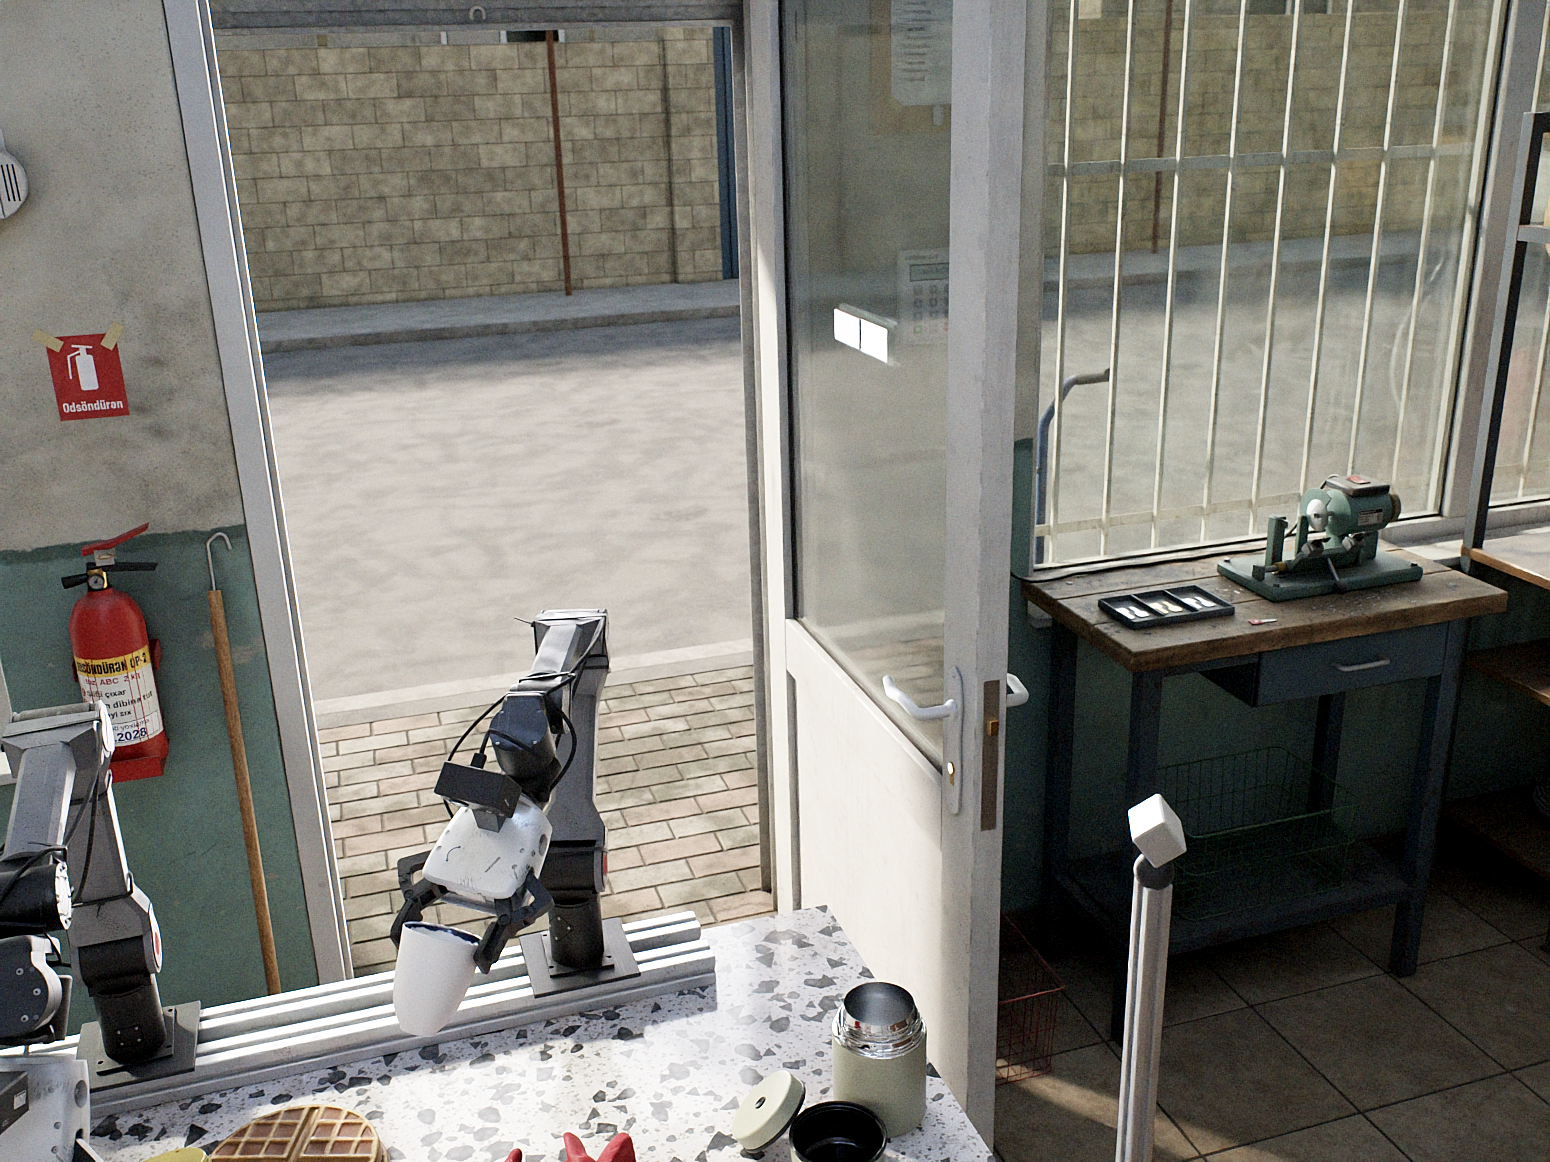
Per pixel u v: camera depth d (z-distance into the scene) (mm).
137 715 2270
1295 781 3230
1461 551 3116
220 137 2199
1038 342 2796
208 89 2129
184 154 2148
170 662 2376
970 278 1664
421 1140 1503
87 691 2245
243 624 2393
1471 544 3086
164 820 2457
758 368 2847
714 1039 1647
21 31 2034
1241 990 2939
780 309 2395
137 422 2244
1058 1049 2779
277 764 2487
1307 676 2627
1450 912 3185
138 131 2118
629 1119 1525
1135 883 1007
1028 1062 2745
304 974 2628
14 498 2224
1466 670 3285
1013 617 2859
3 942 1109
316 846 2557
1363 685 2676
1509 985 2930
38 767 1315
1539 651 3199
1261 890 2882
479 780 1330
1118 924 2718
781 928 1857
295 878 2564
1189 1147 2519
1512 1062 2707
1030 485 2777
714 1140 1491
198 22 2098
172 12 2084
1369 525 2727
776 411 2466
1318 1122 2570
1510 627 3285
